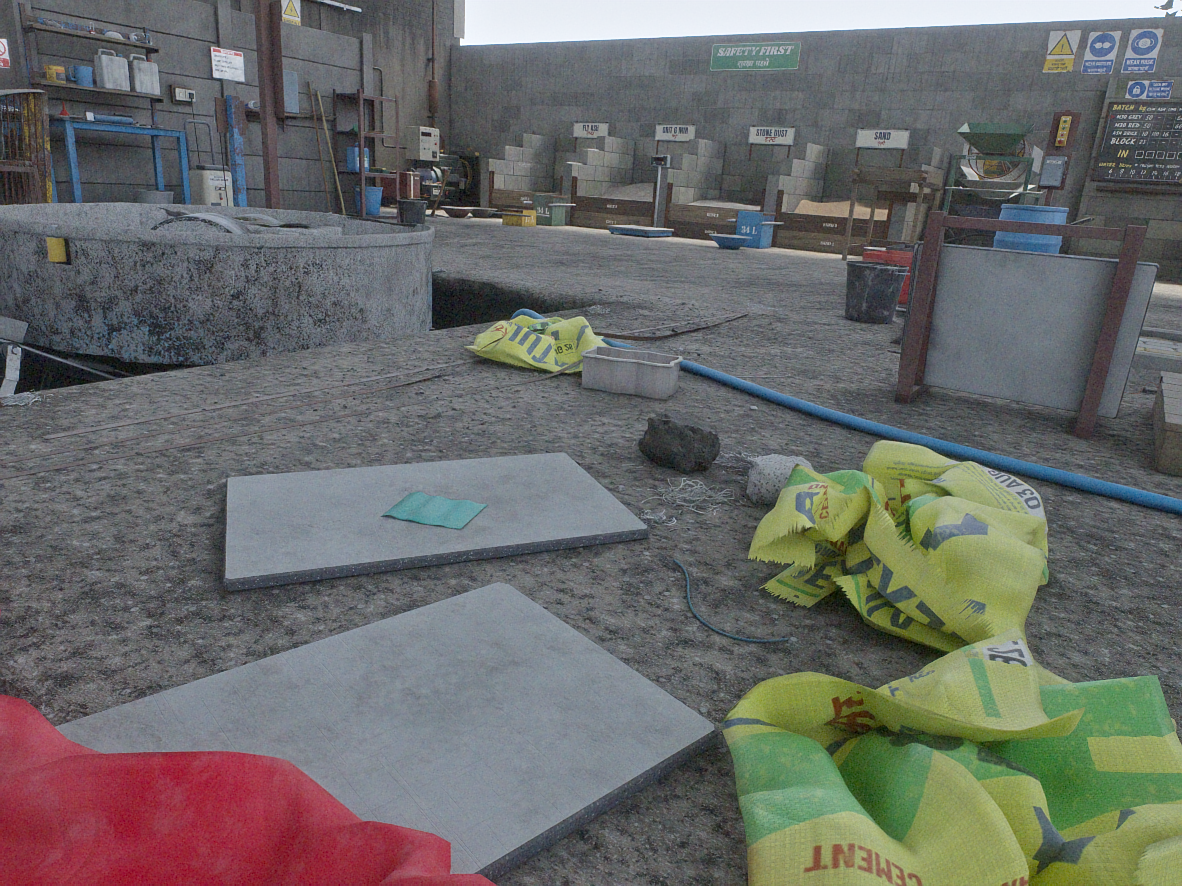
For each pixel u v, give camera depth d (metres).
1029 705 0.838
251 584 1.105
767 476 1.517
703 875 0.698
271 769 0.669
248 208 4.446
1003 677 0.865
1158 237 8.512
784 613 1.146
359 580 1.155
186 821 0.635
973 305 2.341
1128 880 0.615
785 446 1.912
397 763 0.776
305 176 7.946
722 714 0.915
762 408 2.238
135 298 2.859
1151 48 8.334
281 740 0.796
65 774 0.606
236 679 0.885
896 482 1.514
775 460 1.543
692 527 1.416
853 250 8.809
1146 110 8.321
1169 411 1.987
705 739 0.845
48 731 0.660
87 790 0.611
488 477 1.528
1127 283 2.030
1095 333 2.195
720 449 1.856
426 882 0.543
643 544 1.335
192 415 1.835
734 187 10.978
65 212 3.809
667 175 9.814
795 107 10.460
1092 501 1.686
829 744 0.856
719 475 1.685
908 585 1.088
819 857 0.608
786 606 1.166
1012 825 0.680
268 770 0.666
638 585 1.197
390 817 0.711
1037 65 8.911
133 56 6.131
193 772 0.633
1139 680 0.833
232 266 2.897
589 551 1.296
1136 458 2.013
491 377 2.371
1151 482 1.836
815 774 0.700
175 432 1.715
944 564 1.151
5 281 3.037
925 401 2.449
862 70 9.916
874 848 0.610
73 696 0.869
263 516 1.294
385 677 0.906
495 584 1.130
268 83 5.303
